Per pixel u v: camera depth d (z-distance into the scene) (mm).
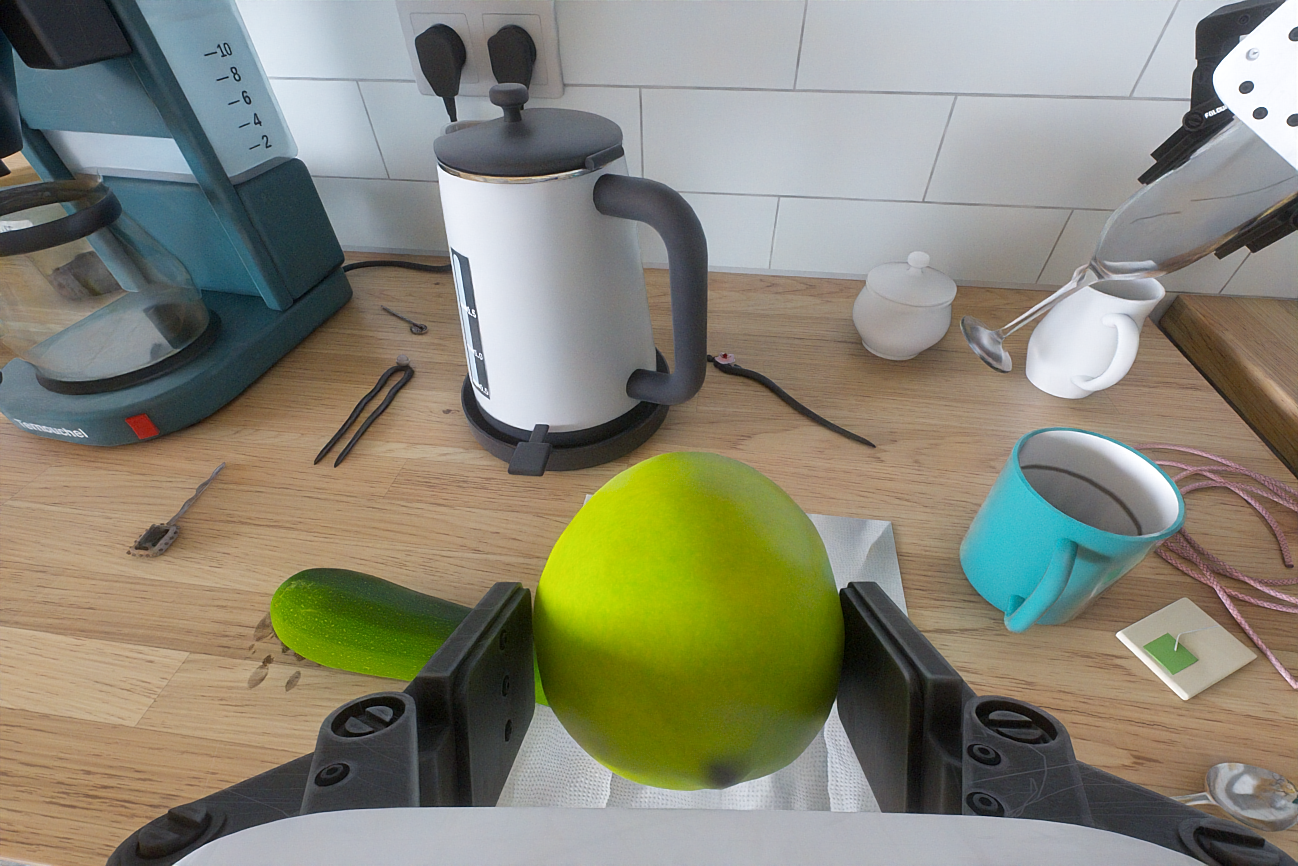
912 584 362
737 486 112
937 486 422
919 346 508
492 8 512
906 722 84
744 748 95
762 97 541
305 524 401
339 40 555
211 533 396
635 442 446
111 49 373
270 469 440
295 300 549
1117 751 291
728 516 103
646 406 460
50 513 410
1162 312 645
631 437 438
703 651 92
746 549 99
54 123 451
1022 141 538
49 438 468
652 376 411
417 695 84
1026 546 308
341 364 539
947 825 50
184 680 321
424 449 455
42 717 307
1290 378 513
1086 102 510
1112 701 309
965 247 614
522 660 116
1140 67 488
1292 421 488
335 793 64
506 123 346
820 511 406
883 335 509
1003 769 66
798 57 515
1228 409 483
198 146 433
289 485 428
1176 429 465
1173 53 478
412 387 513
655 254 668
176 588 364
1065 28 476
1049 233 592
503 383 402
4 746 297
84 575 372
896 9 482
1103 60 488
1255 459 440
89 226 407
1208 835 62
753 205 613
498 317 368
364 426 469
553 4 509
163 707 311
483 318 375
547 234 332
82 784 284
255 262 498
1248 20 272
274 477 434
